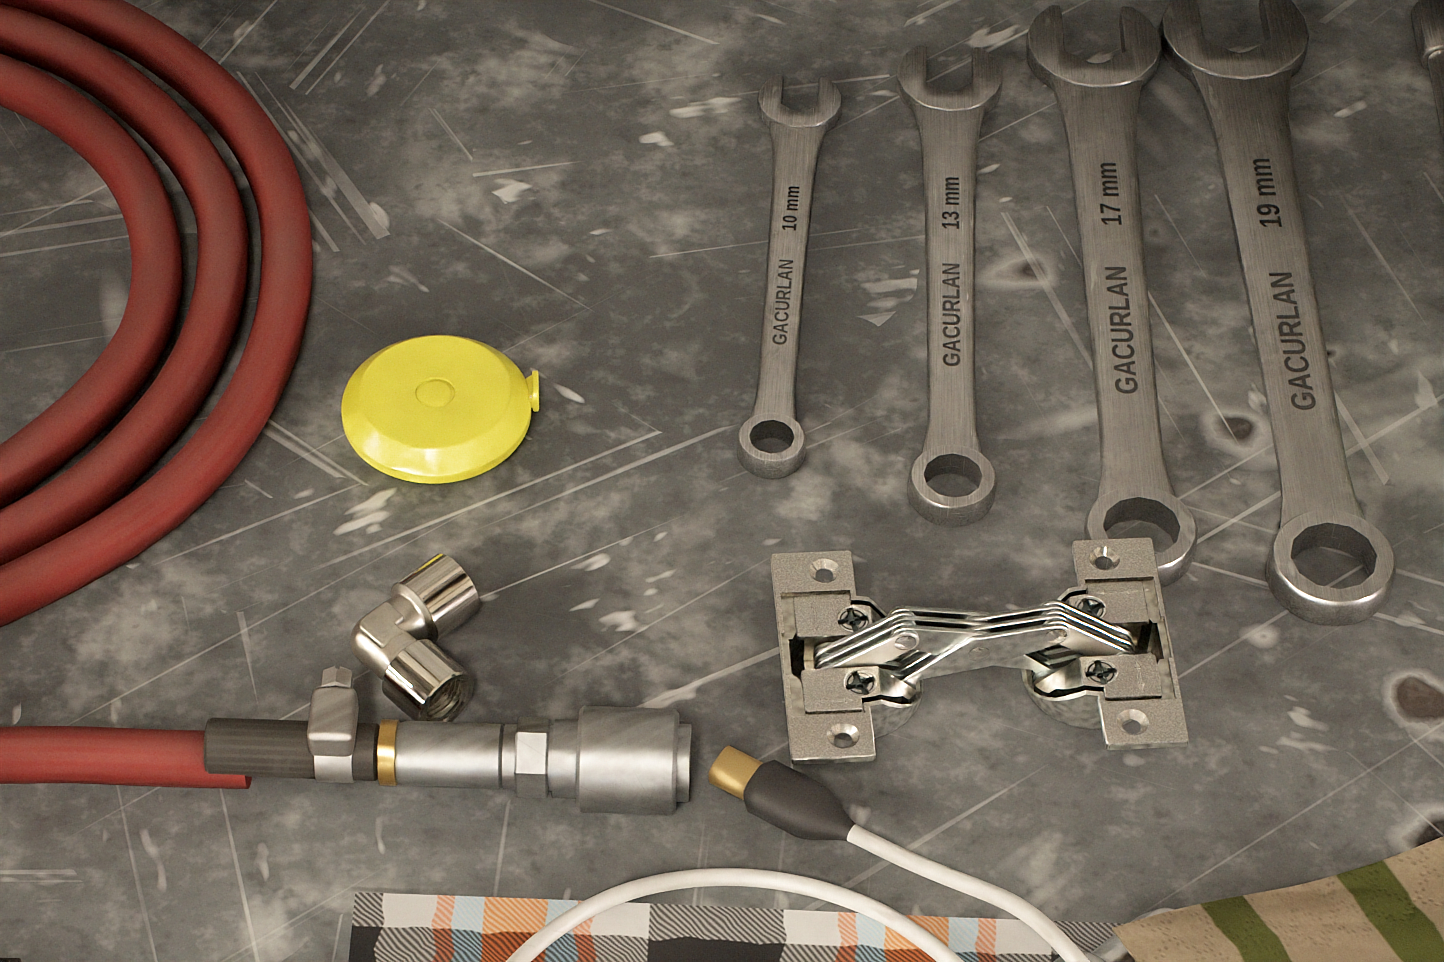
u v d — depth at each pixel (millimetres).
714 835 853
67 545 885
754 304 953
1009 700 877
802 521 909
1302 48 1003
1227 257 965
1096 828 856
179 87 988
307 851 850
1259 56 1000
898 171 982
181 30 1013
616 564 901
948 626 861
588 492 914
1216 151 988
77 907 840
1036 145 989
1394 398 936
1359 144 991
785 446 924
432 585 874
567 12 1018
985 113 995
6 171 980
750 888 845
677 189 977
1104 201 968
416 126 991
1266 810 859
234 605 892
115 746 850
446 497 913
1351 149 989
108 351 921
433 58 1007
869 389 936
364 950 833
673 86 1001
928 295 949
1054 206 975
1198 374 940
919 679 871
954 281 950
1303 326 941
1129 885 846
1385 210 976
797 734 852
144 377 924
